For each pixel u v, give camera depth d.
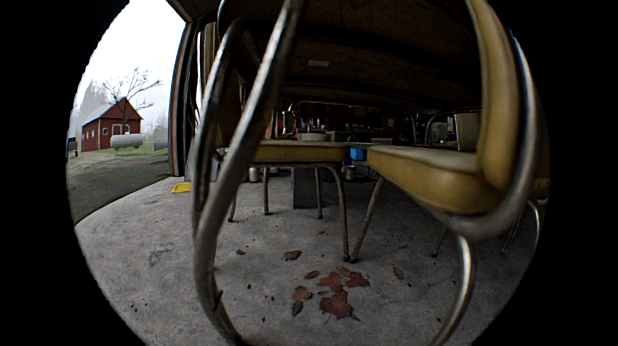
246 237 0.712
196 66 1.736
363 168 2.715
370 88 0.693
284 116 0.693
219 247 0.608
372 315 0.325
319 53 0.439
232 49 0.163
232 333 0.213
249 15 0.249
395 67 0.470
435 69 0.353
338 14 0.253
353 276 0.491
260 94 0.125
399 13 0.212
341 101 0.931
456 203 0.126
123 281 0.229
